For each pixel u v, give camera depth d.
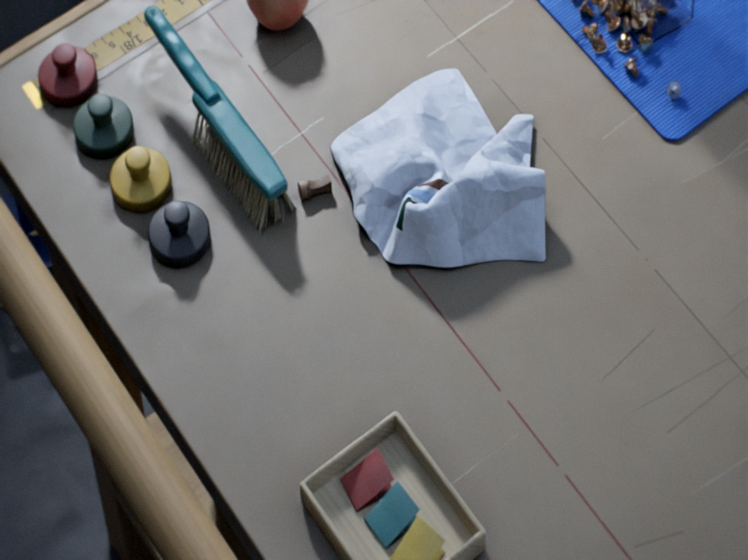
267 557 2.033
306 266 2.225
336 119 2.337
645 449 2.094
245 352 2.165
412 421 2.116
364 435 2.072
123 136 2.304
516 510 2.058
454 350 2.163
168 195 2.281
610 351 2.160
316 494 2.064
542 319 2.183
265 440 2.106
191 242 2.221
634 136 2.317
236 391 2.139
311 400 2.132
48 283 2.131
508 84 2.362
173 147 2.318
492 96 2.352
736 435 2.102
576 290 2.203
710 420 2.112
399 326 2.181
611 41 2.390
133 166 2.246
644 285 2.205
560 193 2.275
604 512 2.055
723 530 2.042
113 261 2.232
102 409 2.041
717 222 2.250
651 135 2.318
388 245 2.221
